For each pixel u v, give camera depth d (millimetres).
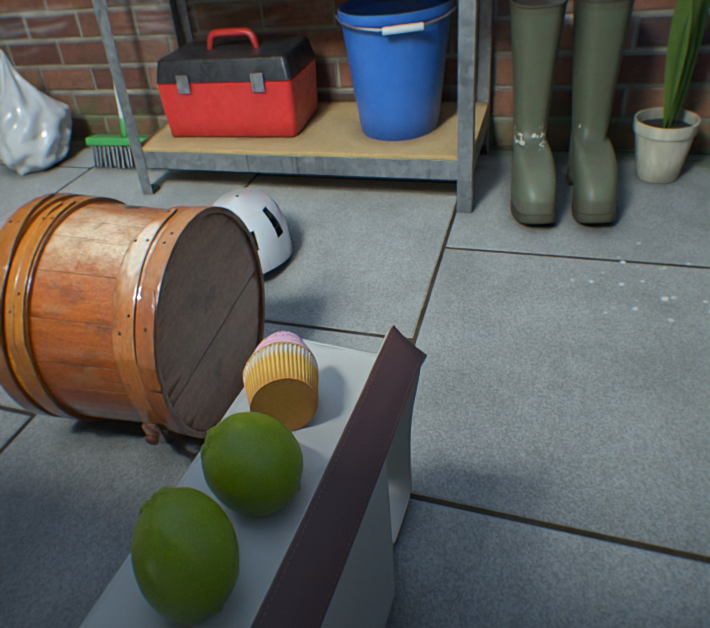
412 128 1441
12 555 795
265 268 1232
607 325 1030
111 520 822
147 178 1665
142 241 759
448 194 1488
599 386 920
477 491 794
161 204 1631
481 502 780
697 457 798
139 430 954
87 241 795
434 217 1403
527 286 1146
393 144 1445
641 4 1400
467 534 746
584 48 1246
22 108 1847
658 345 977
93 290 762
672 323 1016
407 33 1309
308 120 1629
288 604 336
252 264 946
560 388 925
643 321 1028
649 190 1392
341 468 404
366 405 445
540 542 727
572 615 655
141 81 1946
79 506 847
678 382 908
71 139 2156
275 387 441
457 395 938
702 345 966
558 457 823
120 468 895
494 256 1242
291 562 349
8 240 812
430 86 1403
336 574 365
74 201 852
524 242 1272
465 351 1017
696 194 1353
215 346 859
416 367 501
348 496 397
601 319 1045
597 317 1050
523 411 896
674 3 1378
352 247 1335
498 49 1548
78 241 799
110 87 1997
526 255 1231
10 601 742
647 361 951
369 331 1090
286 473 391
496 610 668
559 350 994
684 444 817
